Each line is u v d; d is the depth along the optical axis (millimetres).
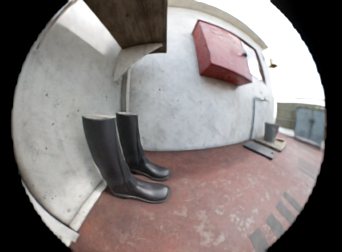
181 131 677
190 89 613
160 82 596
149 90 606
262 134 746
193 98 628
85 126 132
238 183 231
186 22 417
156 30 203
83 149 191
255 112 665
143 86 597
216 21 361
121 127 322
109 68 315
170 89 610
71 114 138
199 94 622
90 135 138
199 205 189
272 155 251
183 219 138
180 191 279
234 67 363
